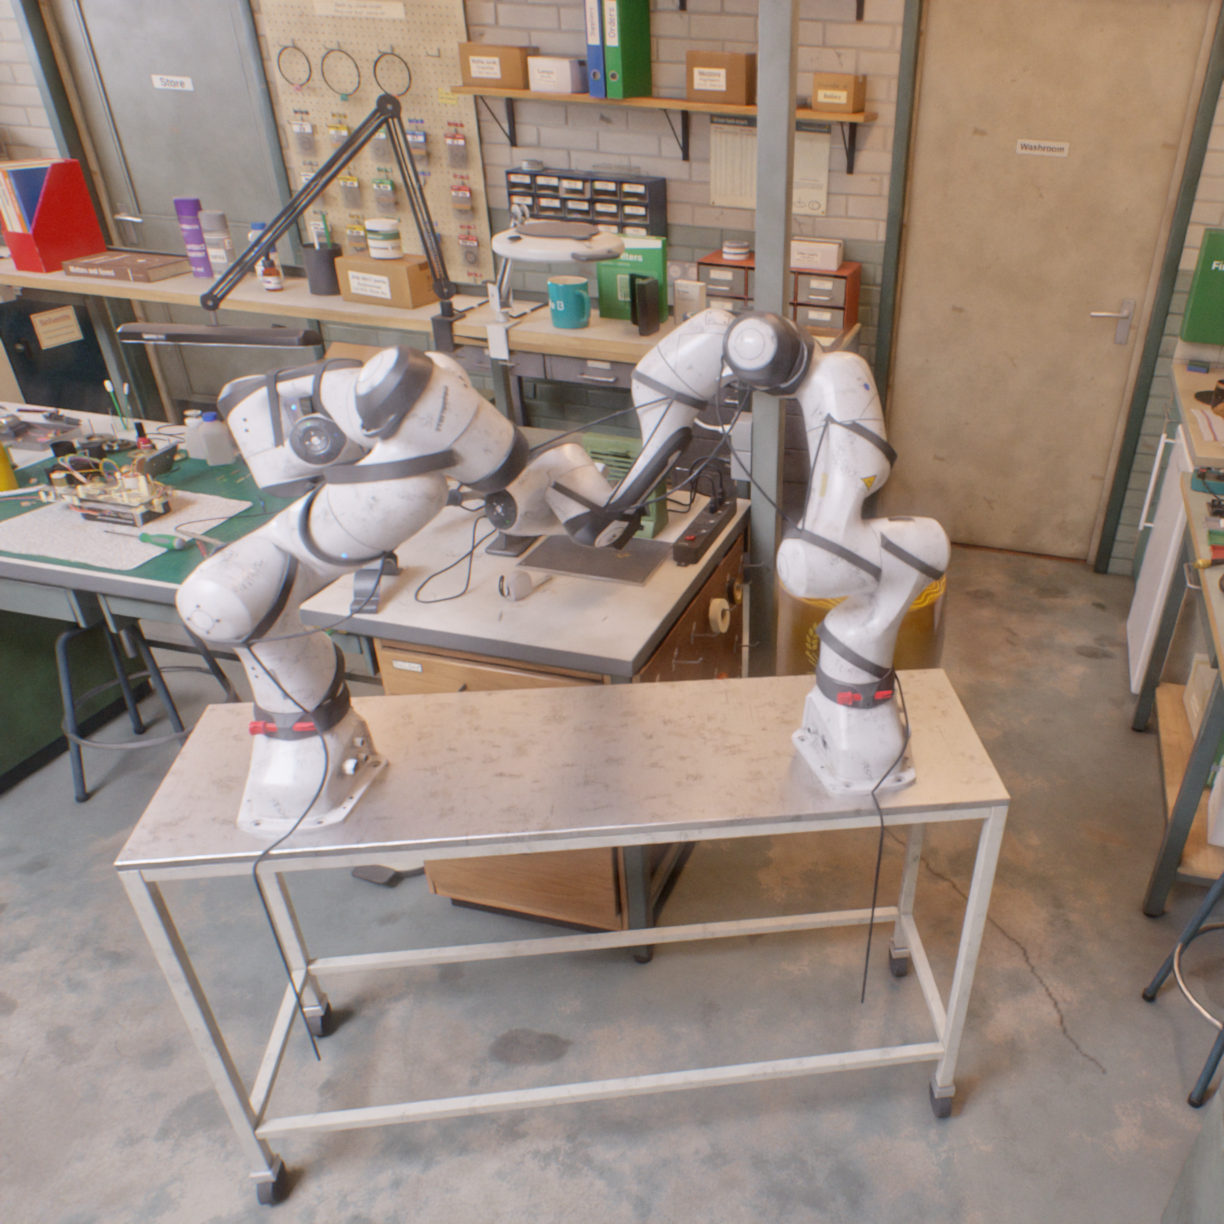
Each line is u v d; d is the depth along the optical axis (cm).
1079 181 342.9
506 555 207.0
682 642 201.6
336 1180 178.9
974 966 173.1
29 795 260.7
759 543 238.2
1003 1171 186.9
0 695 253.6
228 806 141.7
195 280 226.4
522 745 157.2
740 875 249.3
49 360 420.6
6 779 261.2
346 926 228.8
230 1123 187.0
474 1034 206.2
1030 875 254.7
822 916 212.4
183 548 202.9
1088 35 320.7
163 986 212.2
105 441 247.2
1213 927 214.5
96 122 404.0
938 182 352.0
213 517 214.6
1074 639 359.4
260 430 143.1
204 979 214.3
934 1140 191.5
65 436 248.1
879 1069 204.1
